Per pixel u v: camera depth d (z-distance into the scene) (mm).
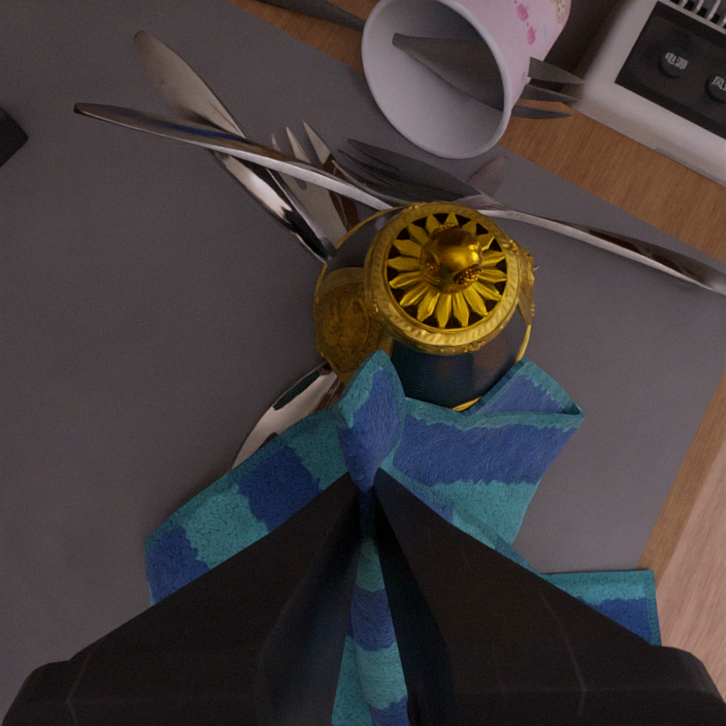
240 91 247
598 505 226
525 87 217
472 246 126
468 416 168
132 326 230
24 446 222
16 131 231
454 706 64
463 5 188
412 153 245
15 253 233
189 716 66
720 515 977
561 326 237
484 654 67
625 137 251
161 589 200
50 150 240
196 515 203
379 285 141
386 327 142
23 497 219
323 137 245
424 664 87
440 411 162
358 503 140
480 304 138
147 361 228
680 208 247
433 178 236
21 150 239
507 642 68
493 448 188
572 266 241
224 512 202
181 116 158
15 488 219
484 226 142
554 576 220
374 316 144
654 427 232
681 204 247
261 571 90
